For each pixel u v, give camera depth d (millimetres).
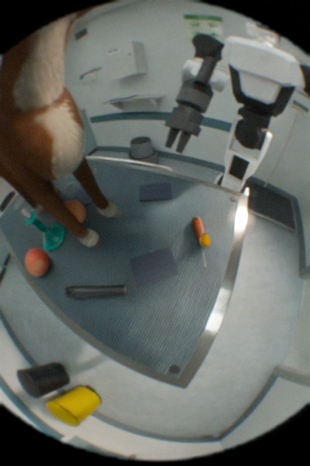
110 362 782
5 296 1048
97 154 2260
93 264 345
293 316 741
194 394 566
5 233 446
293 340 604
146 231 380
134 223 396
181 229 373
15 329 837
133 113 1458
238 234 353
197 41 157
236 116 1010
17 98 51
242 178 602
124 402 544
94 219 417
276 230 1220
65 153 152
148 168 522
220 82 199
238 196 420
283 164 1109
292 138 797
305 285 852
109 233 387
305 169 932
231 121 1089
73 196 485
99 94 1286
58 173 175
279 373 402
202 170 1753
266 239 1188
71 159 167
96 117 1658
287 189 1310
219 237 351
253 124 343
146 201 432
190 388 610
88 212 434
